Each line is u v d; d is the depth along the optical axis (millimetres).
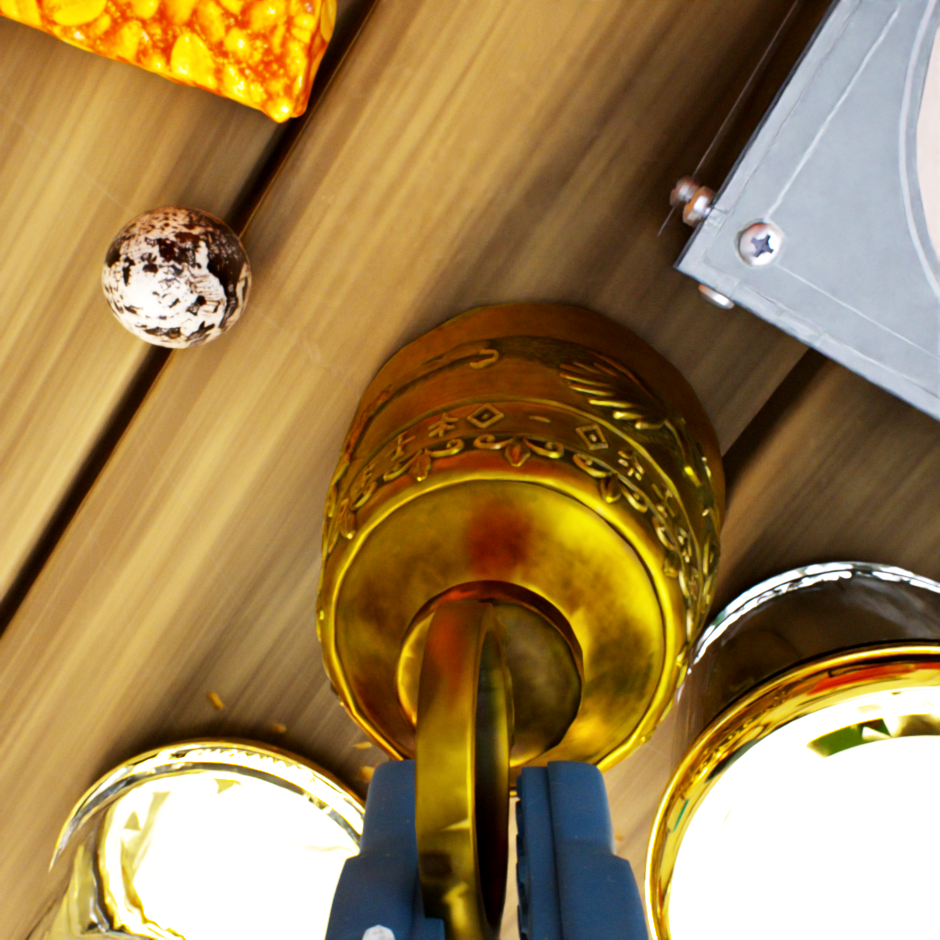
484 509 165
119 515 254
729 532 240
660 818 189
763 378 230
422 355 226
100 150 232
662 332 230
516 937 274
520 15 216
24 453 253
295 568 253
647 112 219
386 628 167
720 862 185
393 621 165
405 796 142
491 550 162
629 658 167
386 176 227
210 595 257
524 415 180
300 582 254
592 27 215
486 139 223
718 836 184
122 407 254
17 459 253
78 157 233
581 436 178
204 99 227
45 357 246
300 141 228
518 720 157
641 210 224
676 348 230
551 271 229
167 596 258
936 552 237
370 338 237
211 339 221
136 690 266
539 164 223
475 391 190
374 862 130
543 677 156
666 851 186
